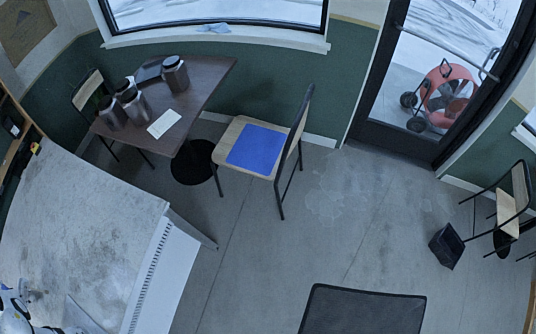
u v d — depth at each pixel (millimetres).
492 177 1210
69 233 590
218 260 1306
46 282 463
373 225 1391
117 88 801
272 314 1134
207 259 1307
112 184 699
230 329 1082
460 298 1024
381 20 759
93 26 1099
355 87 1162
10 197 833
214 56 1146
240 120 1261
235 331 1076
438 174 1512
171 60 867
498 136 902
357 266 1262
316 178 1578
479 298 974
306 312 1132
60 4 782
